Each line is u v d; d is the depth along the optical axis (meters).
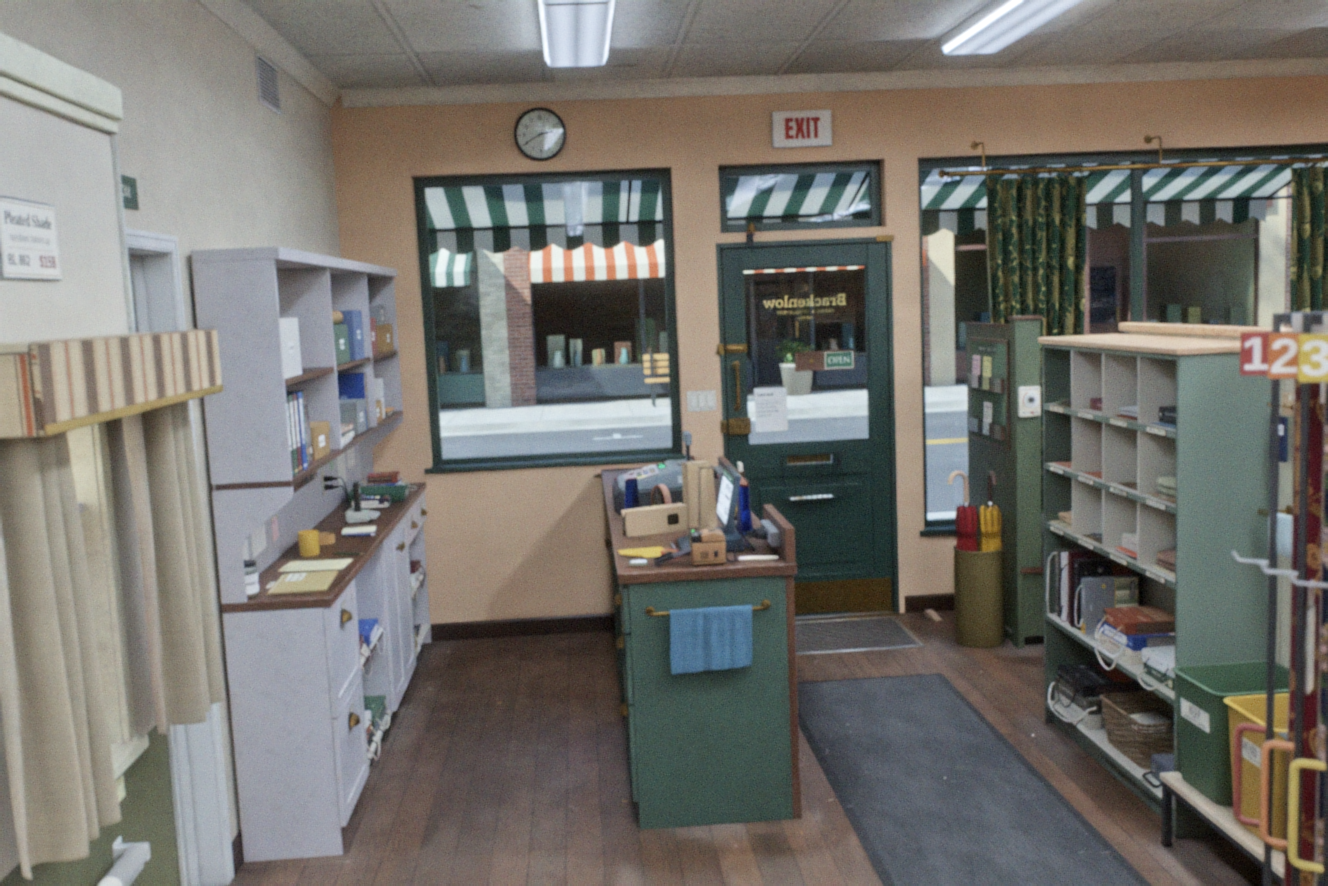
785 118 6.725
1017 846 4.102
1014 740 5.069
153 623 2.624
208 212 4.281
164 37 3.902
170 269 3.845
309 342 4.937
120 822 2.655
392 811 4.624
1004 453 6.419
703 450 6.953
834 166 6.927
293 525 5.165
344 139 6.625
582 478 6.925
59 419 1.967
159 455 2.637
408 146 6.651
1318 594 1.691
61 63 2.472
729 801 4.379
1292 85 6.939
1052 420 5.097
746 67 6.408
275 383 4.068
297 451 4.266
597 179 6.847
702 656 4.255
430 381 6.914
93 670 2.149
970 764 4.822
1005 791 4.551
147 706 2.850
